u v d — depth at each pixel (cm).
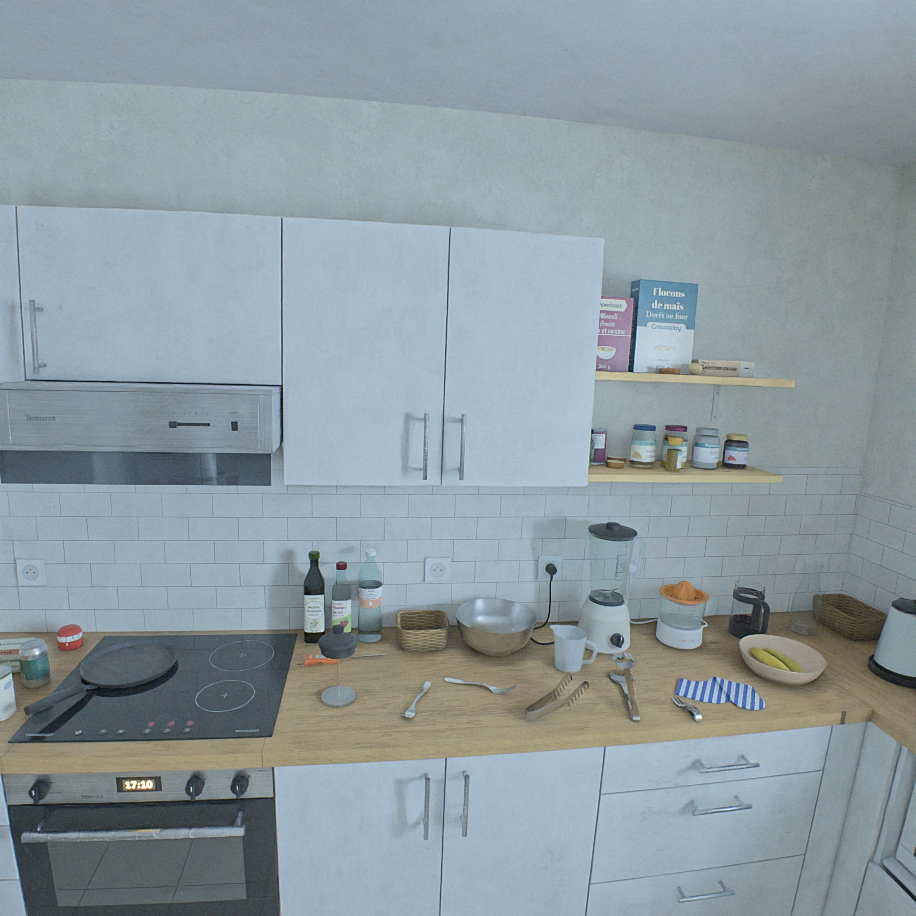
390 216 170.3
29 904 128.2
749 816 153.2
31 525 169.8
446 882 142.8
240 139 160.9
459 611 182.9
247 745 129.6
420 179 169.7
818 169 186.3
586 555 197.0
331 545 183.9
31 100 151.3
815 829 157.8
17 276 128.8
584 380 152.2
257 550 180.8
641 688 159.4
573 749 141.1
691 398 193.7
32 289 129.8
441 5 116.5
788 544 207.9
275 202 165.2
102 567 174.9
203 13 120.5
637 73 141.3
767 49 125.8
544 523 192.8
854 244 192.7
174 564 177.9
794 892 161.1
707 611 207.8
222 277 135.4
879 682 163.8
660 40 125.5
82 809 126.0
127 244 131.2
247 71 147.2
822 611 201.6
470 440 150.7
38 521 169.9
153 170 159.1
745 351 193.6
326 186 166.4
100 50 135.7
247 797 131.0
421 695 151.6
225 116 159.3
